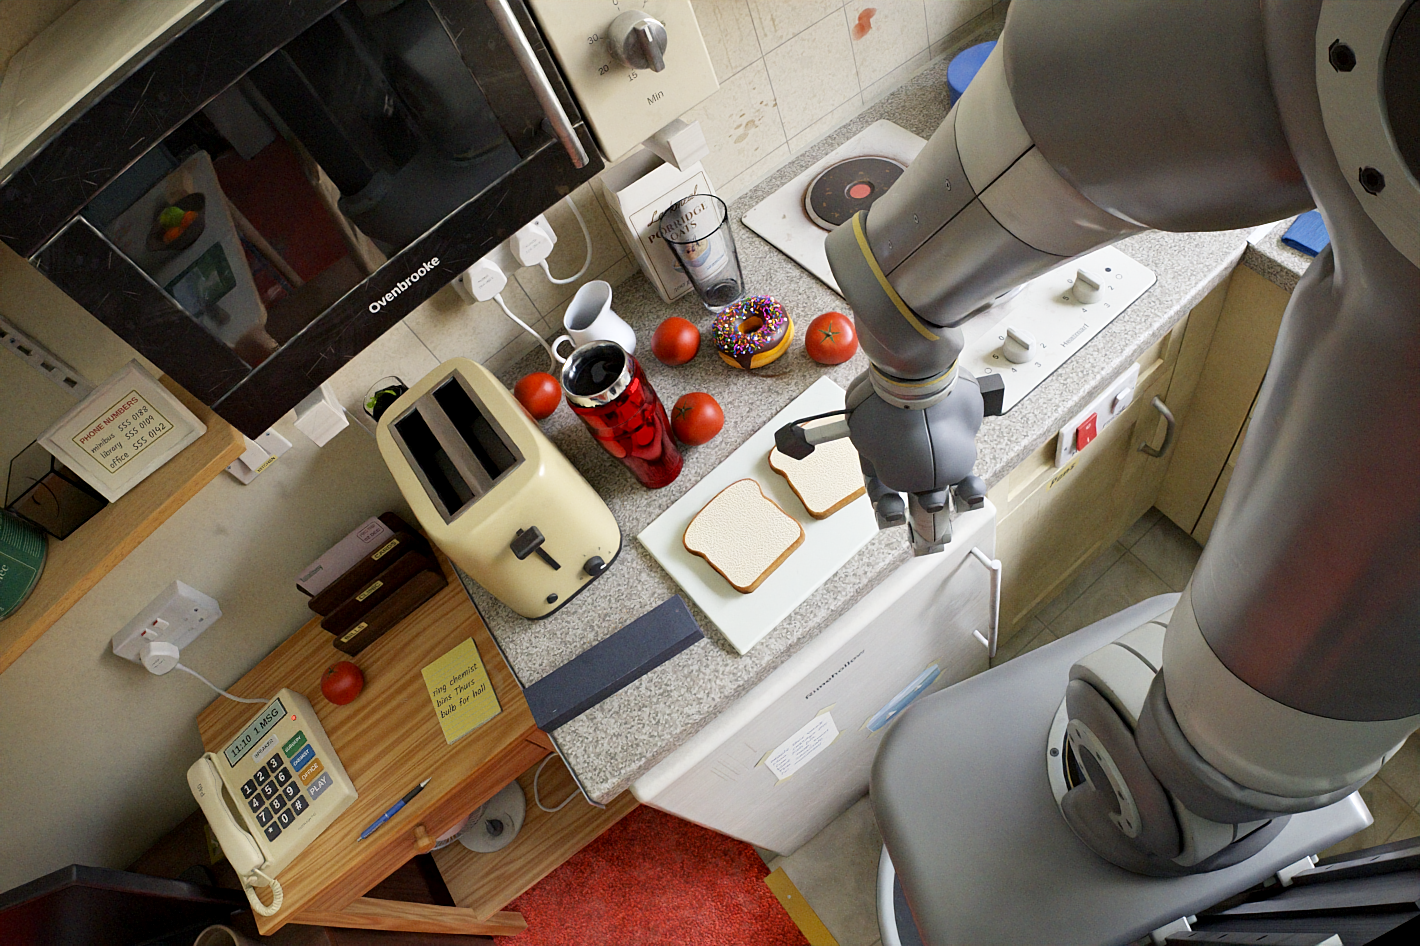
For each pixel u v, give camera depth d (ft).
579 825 4.919
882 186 3.632
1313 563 0.549
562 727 2.846
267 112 1.459
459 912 4.658
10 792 3.544
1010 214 0.801
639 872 5.298
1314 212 2.911
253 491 3.431
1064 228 0.758
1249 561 0.649
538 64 1.571
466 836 5.010
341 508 3.798
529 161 1.857
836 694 3.259
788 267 3.606
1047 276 3.159
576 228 3.541
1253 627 0.681
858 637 2.965
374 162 1.663
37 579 2.479
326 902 3.503
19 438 2.616
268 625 3.974
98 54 1.385
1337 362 0.434
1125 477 4.176
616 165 3.261
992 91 0.698
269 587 3.825
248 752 3.524
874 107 4.003
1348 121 0.319
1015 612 4.686
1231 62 0.409
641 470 3.071
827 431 1.909
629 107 1.911
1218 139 0.452
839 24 3.580
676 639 2.794
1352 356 0.416
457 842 5.080
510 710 3.453
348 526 3.894
